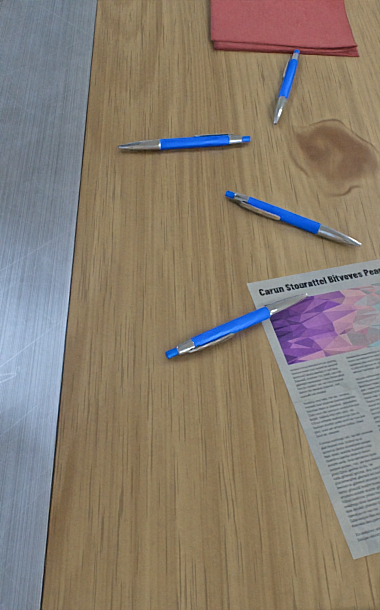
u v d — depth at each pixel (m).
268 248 0.562
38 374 0.473
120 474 0.436
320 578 0.408
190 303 0.522
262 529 0.423
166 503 0.428
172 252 0.550
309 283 0.543
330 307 0.530
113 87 0.671
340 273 0.552
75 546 0.408
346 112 0.678
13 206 0.564
